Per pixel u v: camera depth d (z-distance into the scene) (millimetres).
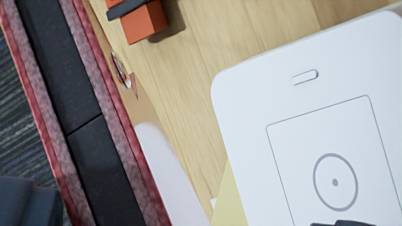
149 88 305
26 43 140
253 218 270
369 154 242
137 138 130
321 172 252
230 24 280
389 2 247
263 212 267
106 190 129
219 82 267
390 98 235
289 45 251
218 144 293
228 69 264
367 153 242
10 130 1735
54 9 142
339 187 250
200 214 176
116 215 127
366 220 247
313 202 256
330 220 254
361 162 244
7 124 1737
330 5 258
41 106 136
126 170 128
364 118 241
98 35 141
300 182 257
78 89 136
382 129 238
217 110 270
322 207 255
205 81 291
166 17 294
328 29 251
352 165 246
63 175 131
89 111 134
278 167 261
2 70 1711
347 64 240
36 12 142
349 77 241
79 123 134
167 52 297
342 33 239
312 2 261
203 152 297
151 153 139
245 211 271
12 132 1733
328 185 252
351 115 243
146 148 135
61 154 132
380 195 243
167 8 293
